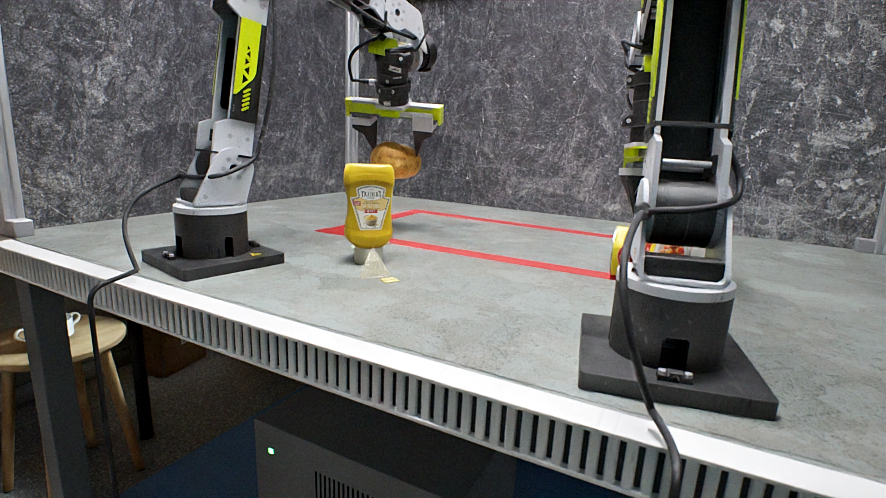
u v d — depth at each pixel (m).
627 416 0.351
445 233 0.973
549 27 1.227
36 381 0.845
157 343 1.938
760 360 0.448
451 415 0.390
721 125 0.392
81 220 0.902
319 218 1.072
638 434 0.329
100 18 0.880
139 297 0.572
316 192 1.462
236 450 1.194
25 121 0.802
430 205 1.357
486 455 0.812
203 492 1.049
